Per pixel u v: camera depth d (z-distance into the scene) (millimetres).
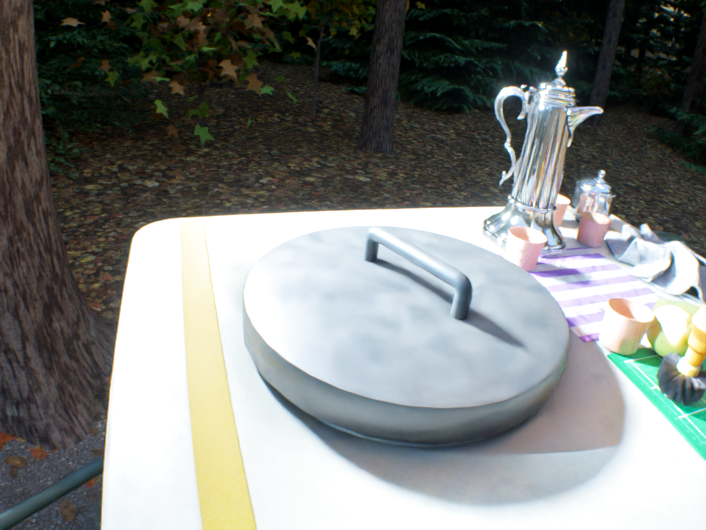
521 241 688
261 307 459
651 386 482
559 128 708
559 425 428
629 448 403
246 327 458
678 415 440
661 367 473
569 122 701
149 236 692
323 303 470
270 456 369
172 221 747
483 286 533
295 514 324
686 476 370
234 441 375
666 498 349
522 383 396
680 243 726
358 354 408
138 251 647
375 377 386
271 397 430
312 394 390
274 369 414
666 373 463
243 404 417
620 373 507
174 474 340
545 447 402
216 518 309
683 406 453
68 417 1505
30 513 806
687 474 372
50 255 1490
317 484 350
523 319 483
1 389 1407
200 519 309
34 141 1331
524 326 472
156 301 544
